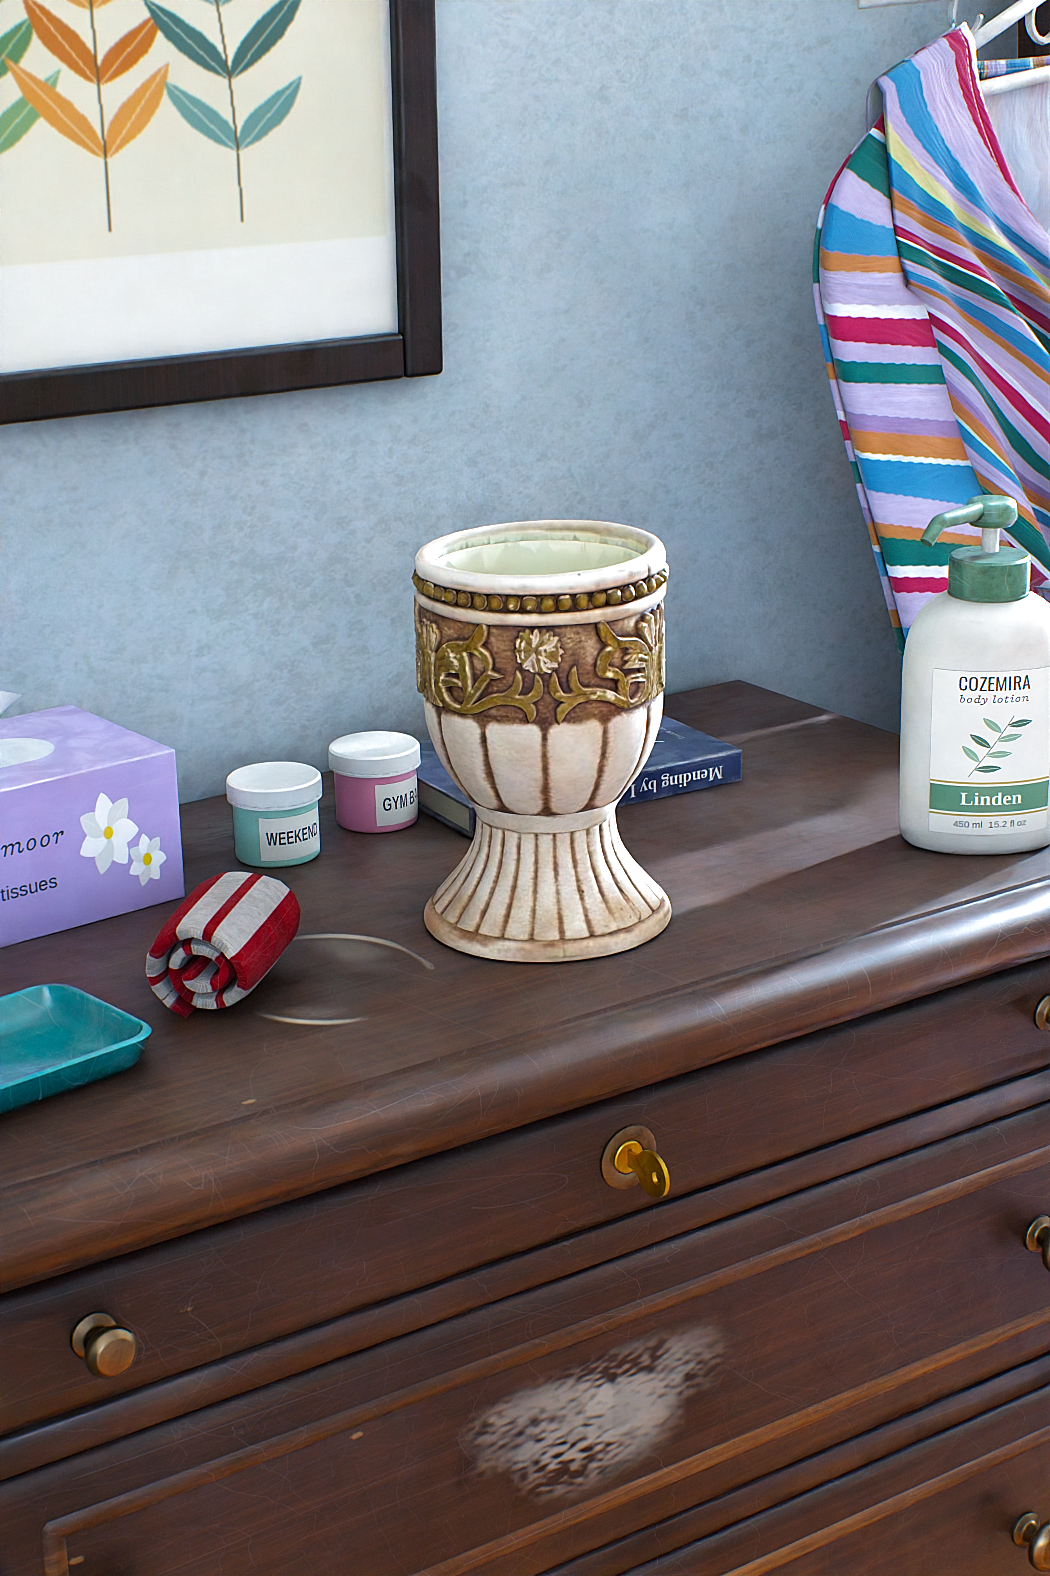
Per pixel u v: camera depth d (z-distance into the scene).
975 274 1.593
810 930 1.342
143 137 1.447
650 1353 1.325
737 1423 1.375
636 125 1.647
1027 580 1.410
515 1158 1.240
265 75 1.479
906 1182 1.404
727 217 1.707
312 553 1.590
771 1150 1.338
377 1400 1.228
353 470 1.592
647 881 1.357
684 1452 1.358
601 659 1.262
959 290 1.600
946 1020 1.390
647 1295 1.313
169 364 1.481
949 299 1.592
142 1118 1.146
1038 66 1.631
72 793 1.347
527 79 1.592
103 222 1.446
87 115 1.425
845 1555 1.454
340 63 1.505
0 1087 1.139
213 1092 1.170
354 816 1.498
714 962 1.303
